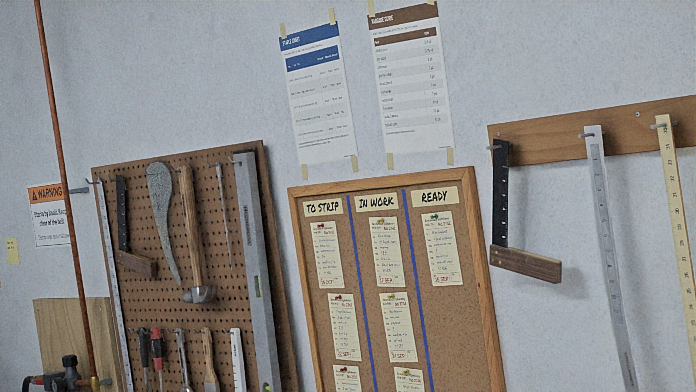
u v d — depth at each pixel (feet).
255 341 11.553
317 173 11.044
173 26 12.311
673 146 8.210
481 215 9.723
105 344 13.834
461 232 9.839
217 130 12.007
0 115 15.047
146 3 12.591
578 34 8.857
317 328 11.240
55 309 14.534
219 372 12.310
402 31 10.083
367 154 10.557
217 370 12.330
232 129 11.838
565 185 9.104
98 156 13.588
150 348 13.145
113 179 13.024
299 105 11.100
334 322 11.057
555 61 9.031
